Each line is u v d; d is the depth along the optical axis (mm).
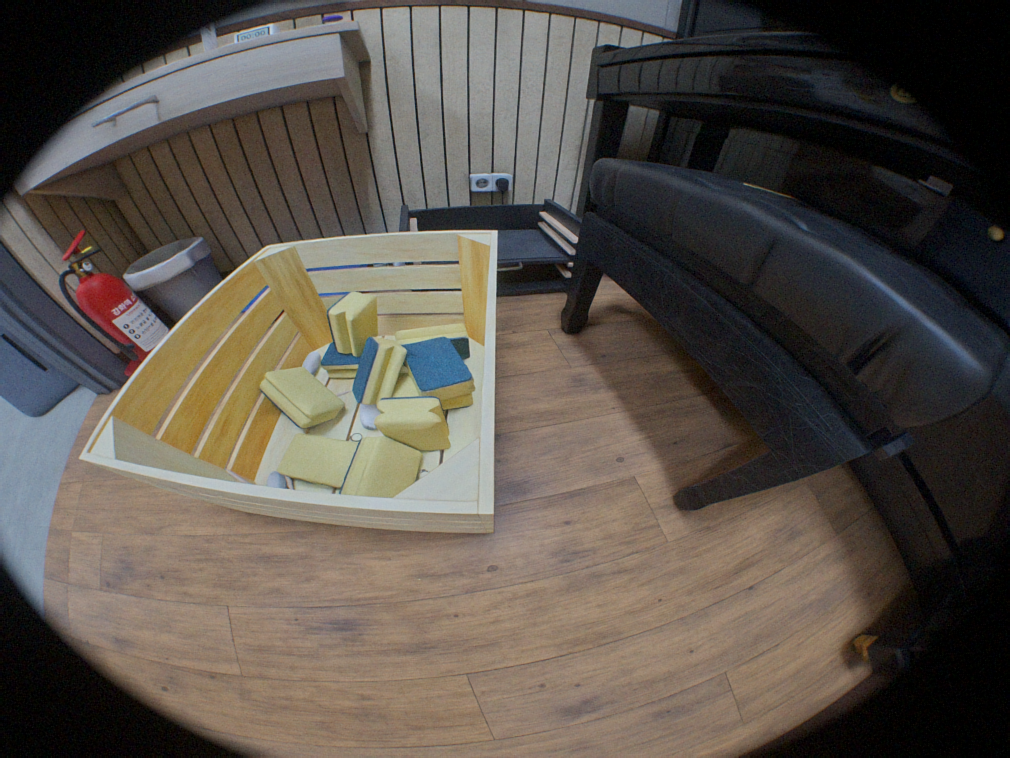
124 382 579
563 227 722
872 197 275
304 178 650
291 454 428
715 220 245
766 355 253
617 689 248
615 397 601
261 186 626
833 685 172
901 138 117
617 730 195
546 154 742
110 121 165
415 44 371
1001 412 170
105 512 354
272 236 781
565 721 213
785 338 240
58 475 376
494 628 323
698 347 341
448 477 199
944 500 247
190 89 198
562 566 389
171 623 249
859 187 285
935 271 234
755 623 297
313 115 491
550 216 783
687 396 606
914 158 144
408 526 322
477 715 222
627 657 285
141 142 306
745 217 216
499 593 360
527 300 813
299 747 139
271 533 395
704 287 309
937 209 187
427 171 732
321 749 145
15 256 221
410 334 585
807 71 129
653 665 271
